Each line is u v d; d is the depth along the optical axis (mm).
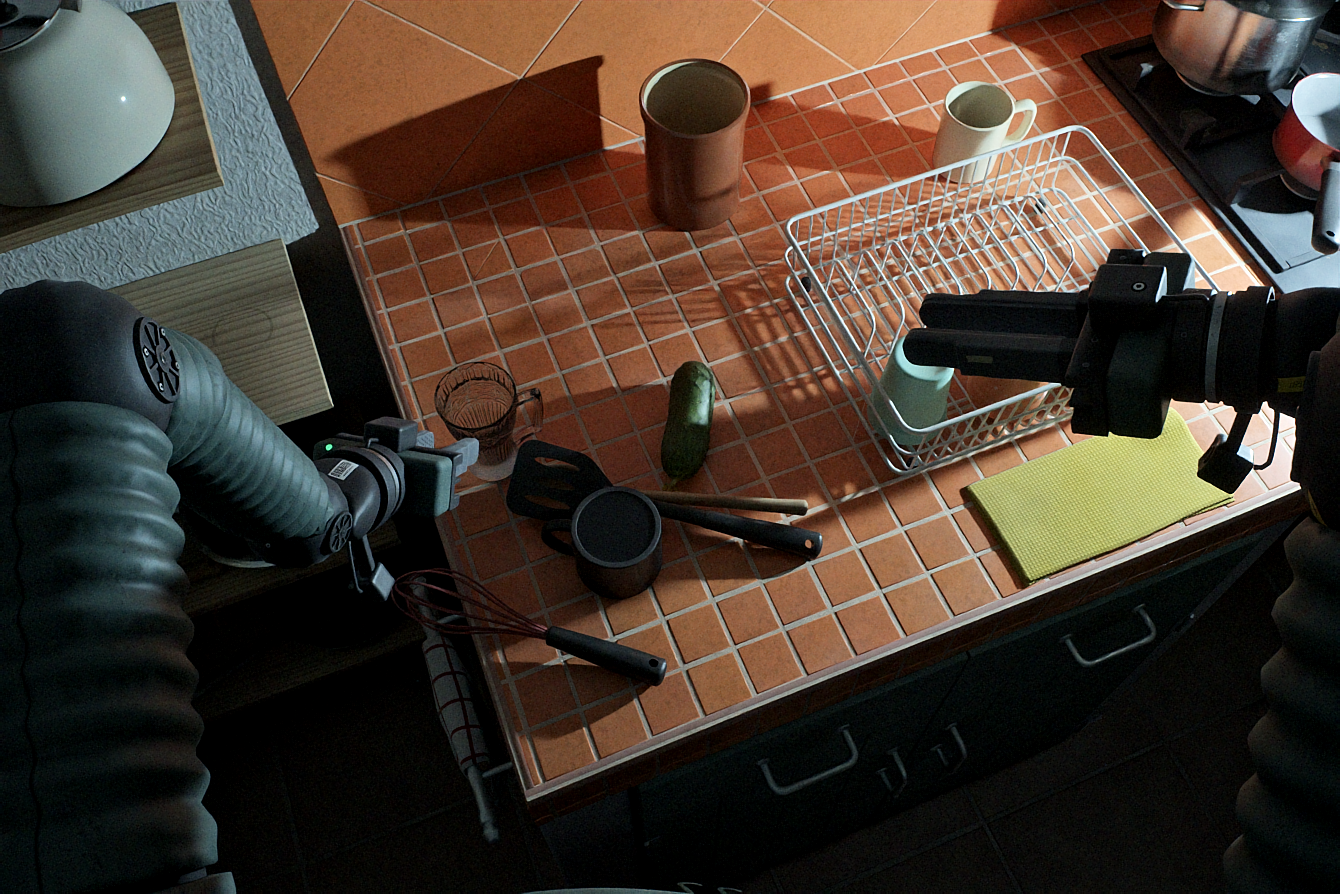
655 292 1322
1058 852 1883
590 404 1244
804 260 1196
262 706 2028
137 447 476
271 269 1345
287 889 1868
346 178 1323
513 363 1273
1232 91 1391
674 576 1135
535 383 1259
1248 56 1343
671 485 1170
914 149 1434
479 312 1310
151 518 462
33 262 1261
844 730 1221
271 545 774
